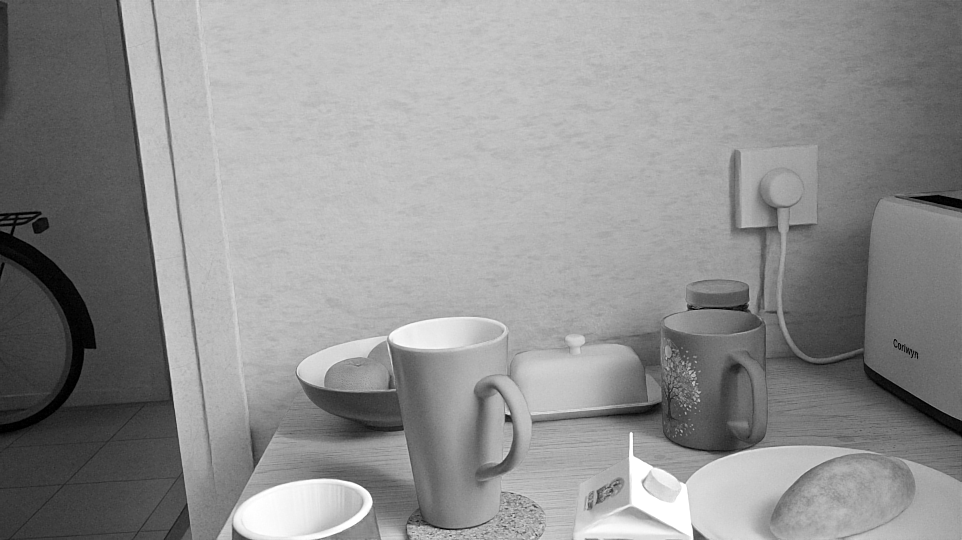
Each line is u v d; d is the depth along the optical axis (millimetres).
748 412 760
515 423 597
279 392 1017
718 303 861
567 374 857
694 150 972
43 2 3087
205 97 941
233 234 982
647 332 1010
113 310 3297
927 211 792
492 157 970
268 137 962
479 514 646
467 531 644
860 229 991
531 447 800
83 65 3129
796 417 829
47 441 3014
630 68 954
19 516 2466
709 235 990
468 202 979
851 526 596
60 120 3163
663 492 481
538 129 965
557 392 857
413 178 973
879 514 602
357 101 956
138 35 934
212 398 1004
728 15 945
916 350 809
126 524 2381
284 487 543
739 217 971
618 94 959
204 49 936
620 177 976
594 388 859
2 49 3114
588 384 858
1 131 3167
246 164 967
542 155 970
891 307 847
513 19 943
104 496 2561
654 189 979
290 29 941
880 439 769
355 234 984
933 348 782
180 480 2638
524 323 1006
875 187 982
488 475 629
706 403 757
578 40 948
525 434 600
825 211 987
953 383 759
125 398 3350
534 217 983
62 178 3202
